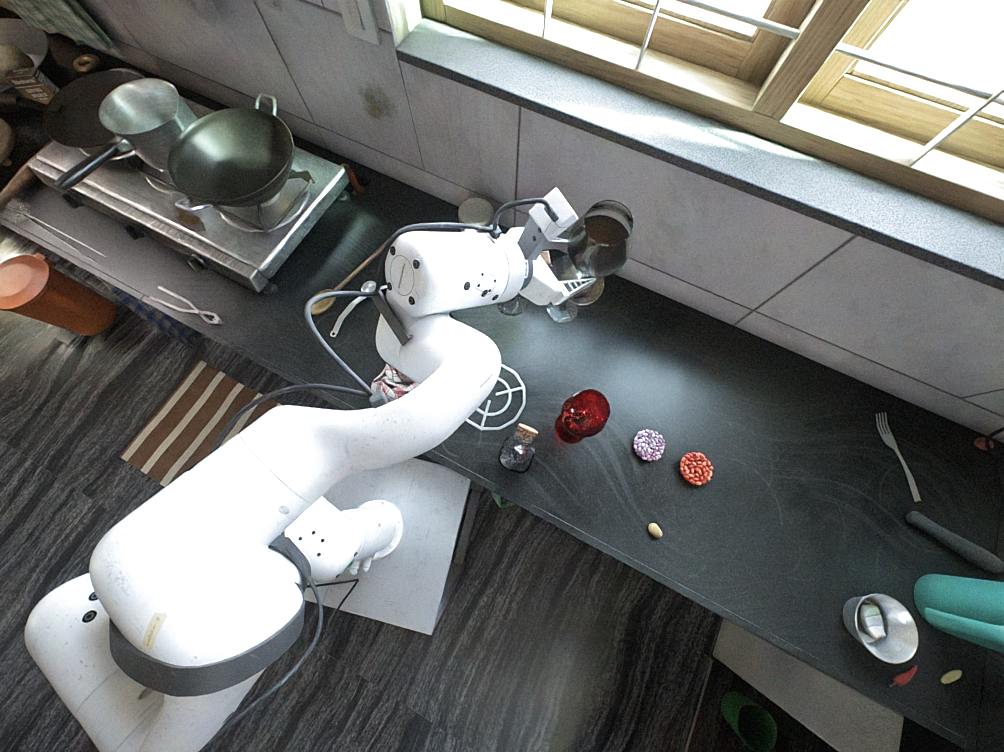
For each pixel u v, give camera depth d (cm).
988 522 78.7
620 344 90.5
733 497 79.9
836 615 73.2
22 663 138.5
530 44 68.3
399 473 90.0
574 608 145.1
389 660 139.5
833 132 59.9
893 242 58.0
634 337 91.1
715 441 83.5
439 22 71.9
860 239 60.3
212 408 168.0
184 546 25.3
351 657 139.7
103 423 165.9
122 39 109.1
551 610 144.8
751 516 78.7
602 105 65.5
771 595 74.2
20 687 136.2
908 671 69.9
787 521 78.5
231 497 26.9
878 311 70.0
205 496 26.6
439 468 90.4
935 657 71.2
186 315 92.2
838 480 81.1
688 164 62.5
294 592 27.9
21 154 107.5
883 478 81.3
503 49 69.7
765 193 60.7
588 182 75.6
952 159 58.3
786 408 85.9
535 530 153.6
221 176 87.3
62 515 154.2
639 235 81.3
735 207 65.6
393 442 30.6
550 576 148.4
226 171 87.9
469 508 143.1
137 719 26.7
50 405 168.3
